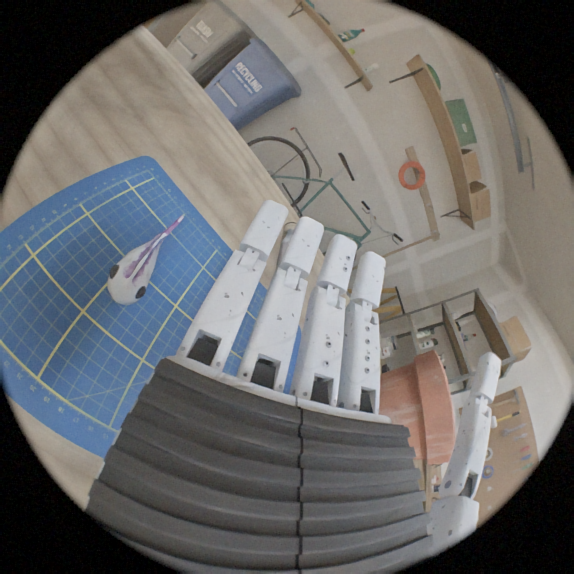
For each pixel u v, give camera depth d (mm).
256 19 755
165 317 133
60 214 74
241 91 967
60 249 74
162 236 122
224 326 62
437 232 1882
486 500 526
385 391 266
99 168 104
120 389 88
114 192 114
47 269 65
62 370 61
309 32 841
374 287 96
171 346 129
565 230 610
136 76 134
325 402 60
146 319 119
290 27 816
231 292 70
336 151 1605
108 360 88
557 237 733
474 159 1104
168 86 189
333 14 667
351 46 887
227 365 167
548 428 522
